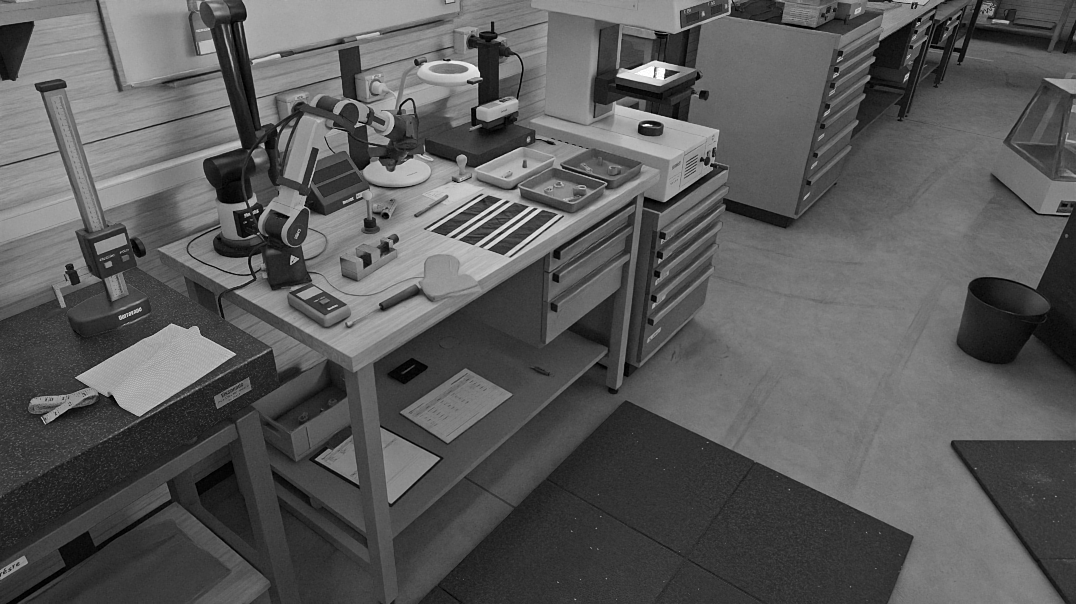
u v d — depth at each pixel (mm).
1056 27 7443
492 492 2334
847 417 2684
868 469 2464
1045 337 3022
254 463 1545
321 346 1511
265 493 1601
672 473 2397
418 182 2160
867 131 5347
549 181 2208
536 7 2475
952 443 2564
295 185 1601
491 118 2343
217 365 1388
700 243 2783
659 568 2085
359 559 1943
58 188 1653
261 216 1632
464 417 2320
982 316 2913
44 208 1605
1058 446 2554
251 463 1538
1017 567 2145
